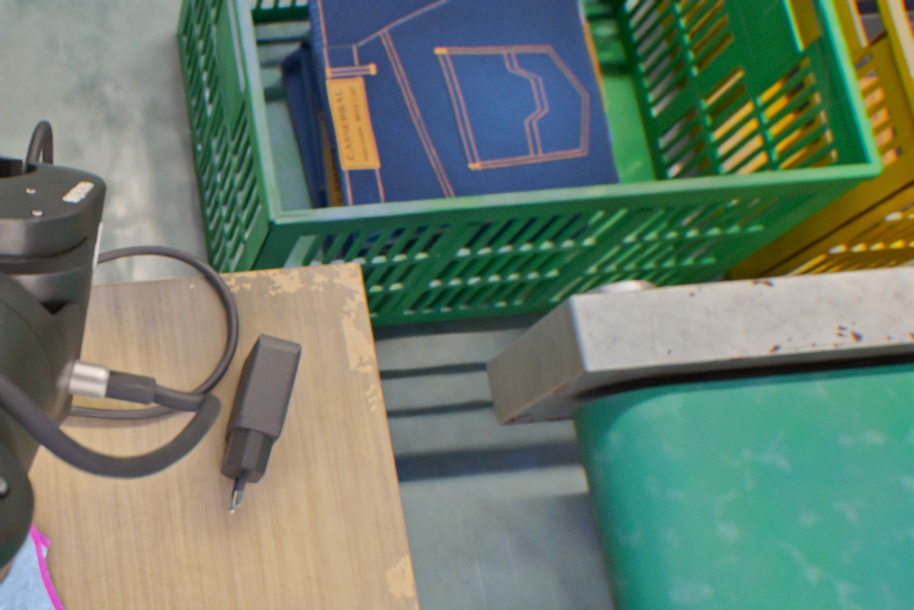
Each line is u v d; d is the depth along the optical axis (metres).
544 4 1.353
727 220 1.339
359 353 0.639
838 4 1.227
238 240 1.259
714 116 1.451
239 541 0.611
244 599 0.603
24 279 0.347
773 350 0.625
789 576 0.612
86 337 0.638
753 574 0.612
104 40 1.530
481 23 1.340
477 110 1.311
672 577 0.616
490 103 1.314
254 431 0.588
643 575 0.626
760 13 1.250
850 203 1.236
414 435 1.401
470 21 1.340
